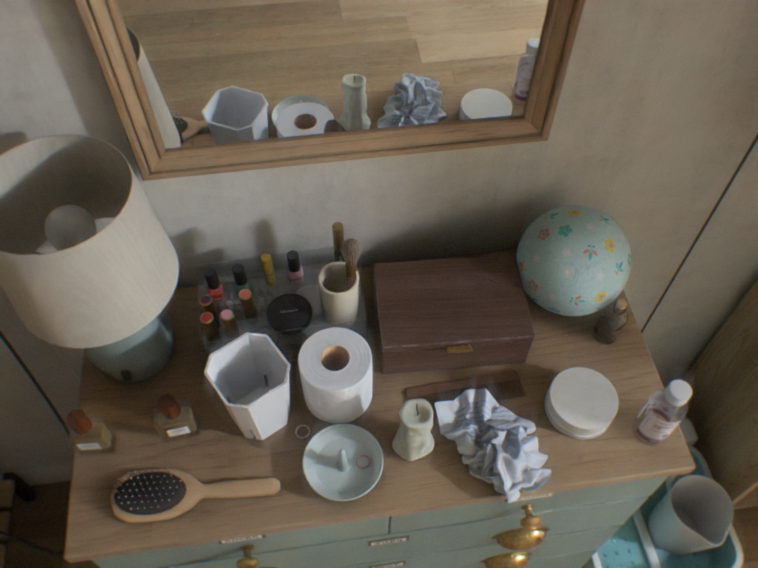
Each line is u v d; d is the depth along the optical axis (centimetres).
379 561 130.7
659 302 149.4
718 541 159.3
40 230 101.9
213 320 106.0
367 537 117.1
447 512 111.6
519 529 125.4
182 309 121.4
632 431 110.0
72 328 90.9
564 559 151.3
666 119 110.8
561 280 109.6
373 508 102.9
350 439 108.1
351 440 108.0
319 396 103.2
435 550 129.6
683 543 165.2
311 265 128.1
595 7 92.1
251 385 111.5
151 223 91.9
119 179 97.5
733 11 95.8
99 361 108.2
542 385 114.2
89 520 101.5
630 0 92.0
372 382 114.1
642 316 161.7
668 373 189.6
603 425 106.3
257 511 102.5
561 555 148.4
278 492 104.1
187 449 107.5
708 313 165.2
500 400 112.6
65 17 82.5
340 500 101.3
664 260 143.9
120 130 97.0
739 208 133.0
